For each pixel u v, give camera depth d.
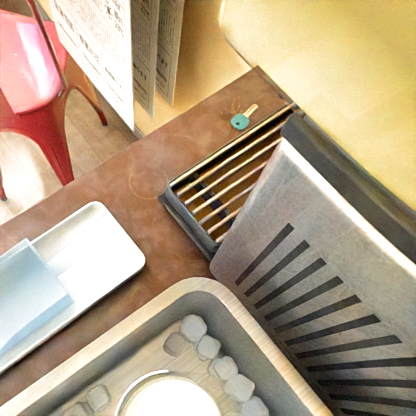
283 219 0.240
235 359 0.381
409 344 0.212
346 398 0.313
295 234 0.239
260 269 0.309
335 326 0.262
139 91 0.971
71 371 0.309
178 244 0.450
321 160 0.185
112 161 0.485
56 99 1.049
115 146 1.492
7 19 1.107
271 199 0.239
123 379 0.401
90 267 0.439
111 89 0.954
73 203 0.467
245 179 0.421
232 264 0.352
